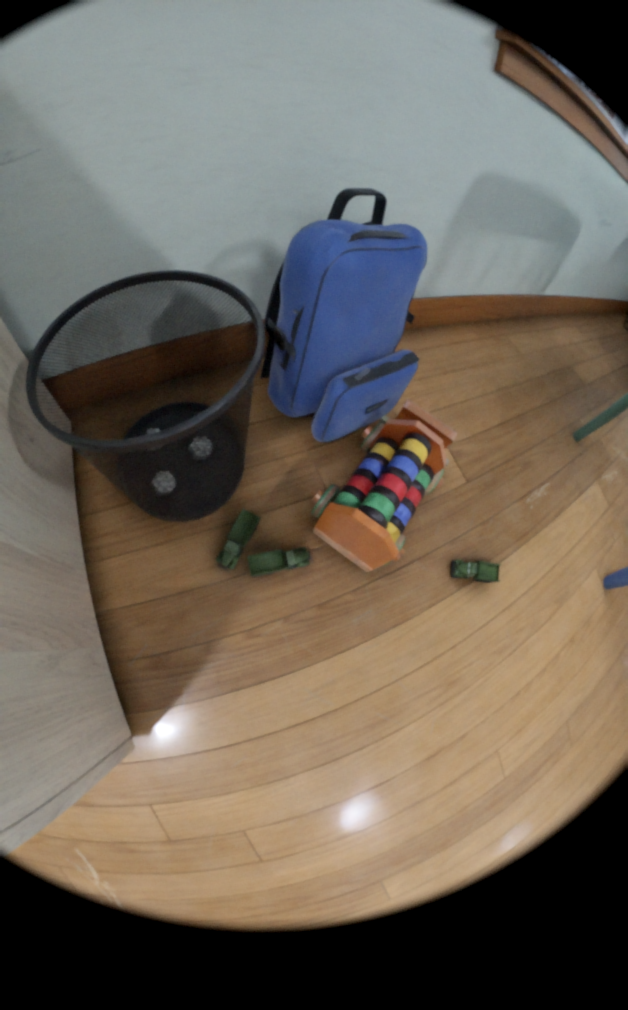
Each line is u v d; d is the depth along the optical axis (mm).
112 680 365
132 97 218
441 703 375
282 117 293
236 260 484
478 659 407
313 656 424
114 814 264
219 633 438
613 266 739
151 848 233
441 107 284
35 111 180
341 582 480
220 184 363
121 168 296
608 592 434
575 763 245
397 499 388
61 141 231
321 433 533
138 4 103
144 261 430
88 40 127
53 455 452
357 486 446
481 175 407
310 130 316
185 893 175
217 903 165
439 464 448
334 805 295
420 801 283
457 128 318
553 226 538
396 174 400
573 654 382
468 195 450
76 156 257
